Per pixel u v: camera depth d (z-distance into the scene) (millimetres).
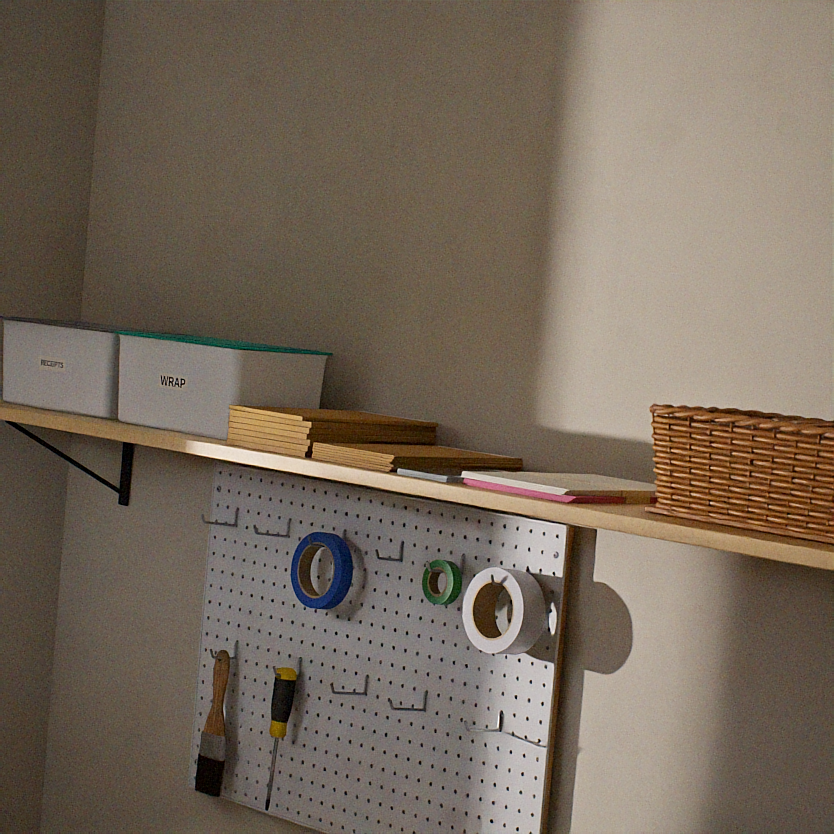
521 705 3283
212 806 3787
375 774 3486
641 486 3048
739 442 2741
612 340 3217
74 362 3662
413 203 3499
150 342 3525
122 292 3990
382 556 3488
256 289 3745
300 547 3539
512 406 3346
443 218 3454
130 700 3944
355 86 3595
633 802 3169
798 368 2996
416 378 3484
